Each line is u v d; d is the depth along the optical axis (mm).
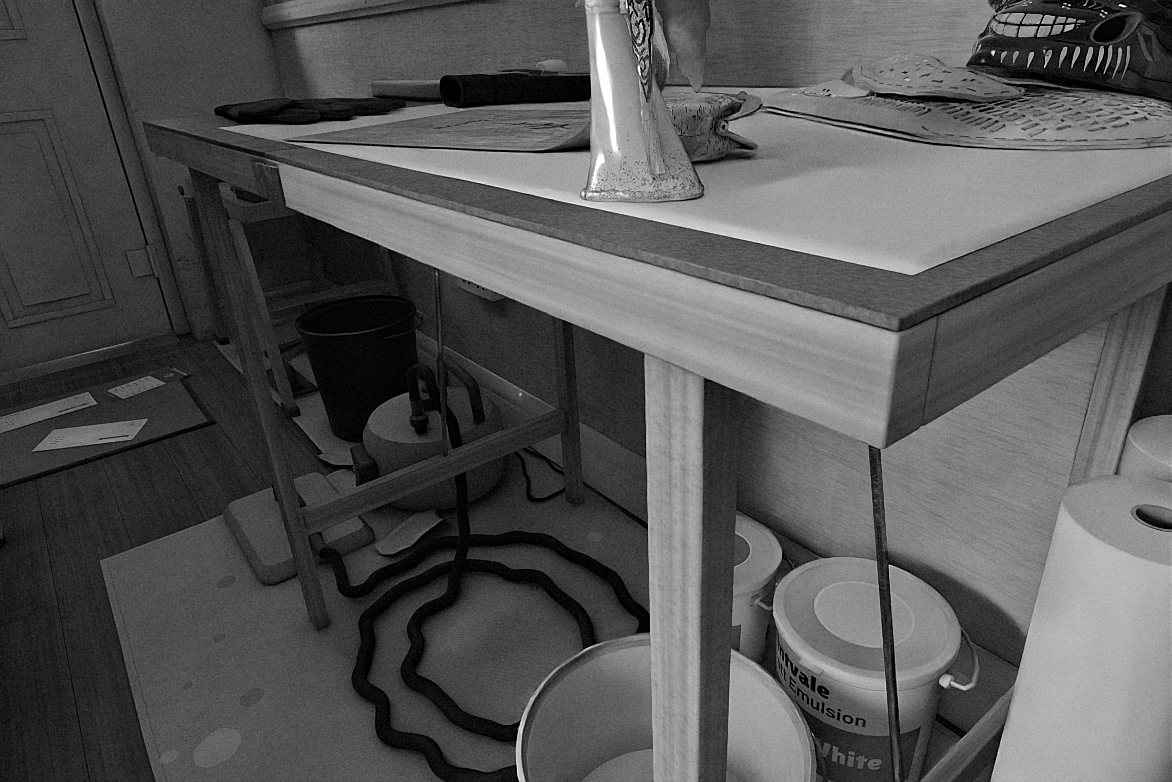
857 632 785
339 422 1675
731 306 215
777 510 1100
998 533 829
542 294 294
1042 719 424
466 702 1007
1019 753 447
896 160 357
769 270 212
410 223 374
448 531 1363
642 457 1330
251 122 791
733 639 977
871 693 741
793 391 206
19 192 2069
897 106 435
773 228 254
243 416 1853
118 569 1316
